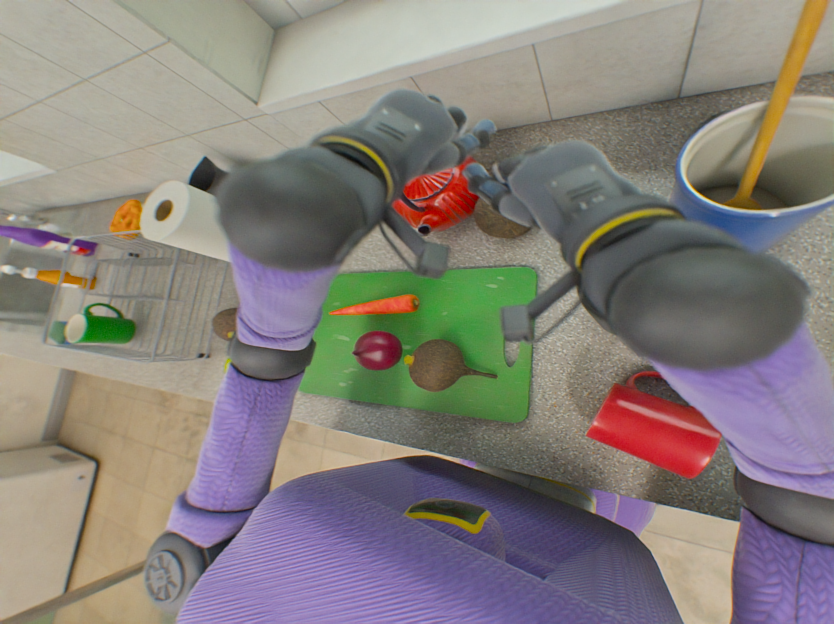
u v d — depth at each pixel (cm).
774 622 25.9
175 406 219.7
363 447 161.1
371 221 21.3
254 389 41.7
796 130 31.9
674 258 16.3
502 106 52.5
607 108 50.9
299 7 54.8
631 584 35.3
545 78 46.5
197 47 49.3
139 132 69.2
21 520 207.6
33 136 74.8
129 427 235.1
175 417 217.9
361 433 58.8
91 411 256.8
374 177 21.7
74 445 258.2
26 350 114.2
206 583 35.4
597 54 42.2
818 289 38.7
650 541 113.2
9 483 202.3
